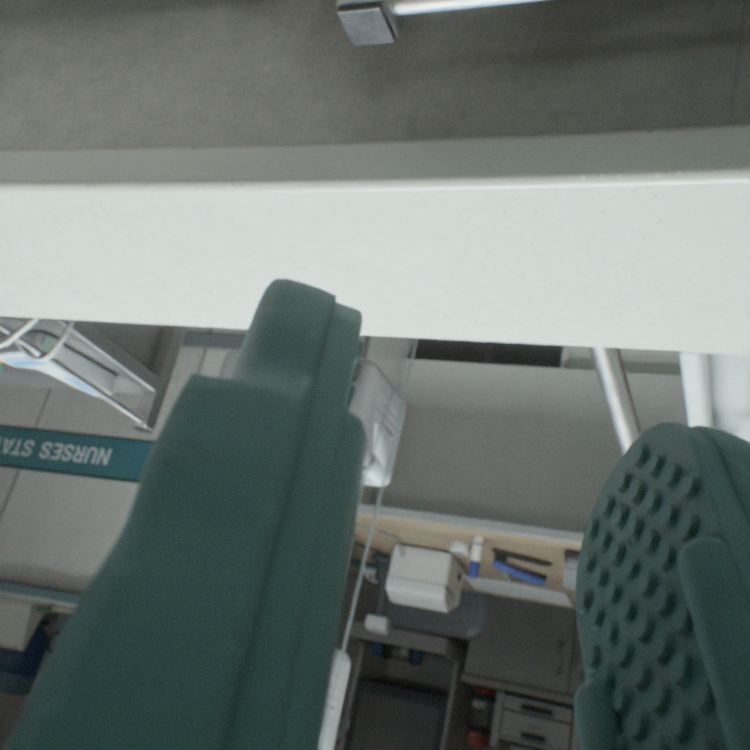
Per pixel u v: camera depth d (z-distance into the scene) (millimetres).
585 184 431
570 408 2625
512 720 4059
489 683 4136
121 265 626
